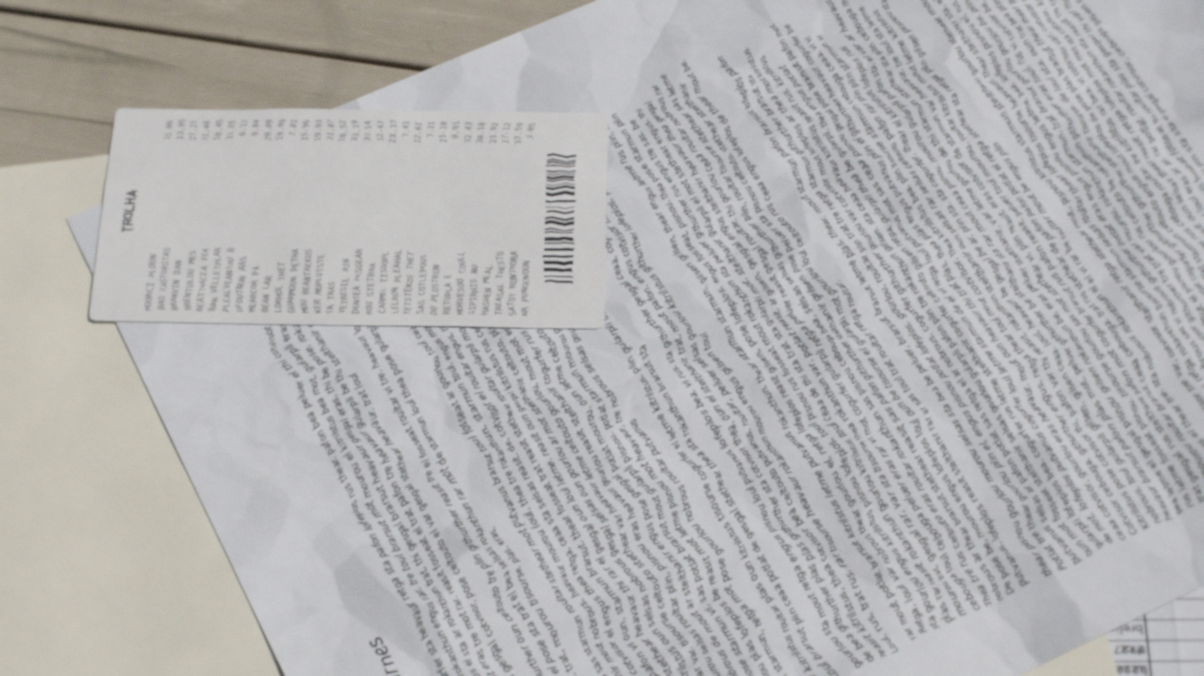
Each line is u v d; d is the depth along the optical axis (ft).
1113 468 2.622
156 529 2.588
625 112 2.816
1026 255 2.735
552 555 2.570
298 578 2.564
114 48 2.857
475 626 2.533
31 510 2.595
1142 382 2.664
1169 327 2.689
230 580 2.564
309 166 2.781
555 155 2.788
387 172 2.778
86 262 2.729
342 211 2.756
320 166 2.781
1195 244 2.740
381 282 2.716
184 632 2.538
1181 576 2.568
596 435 2.636
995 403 2.646
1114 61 2.851
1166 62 2.846
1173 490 2.612
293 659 2.520
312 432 2.638
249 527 2.589
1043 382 2.658
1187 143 2.802
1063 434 2.637
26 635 2.533
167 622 2.543
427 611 2.543
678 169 2.782
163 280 2.715
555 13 2.880
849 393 2.654
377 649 2.523
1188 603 2.558
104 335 2.690
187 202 2.759
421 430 2.640
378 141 2.796
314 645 2.528
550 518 2.592
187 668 2.521
